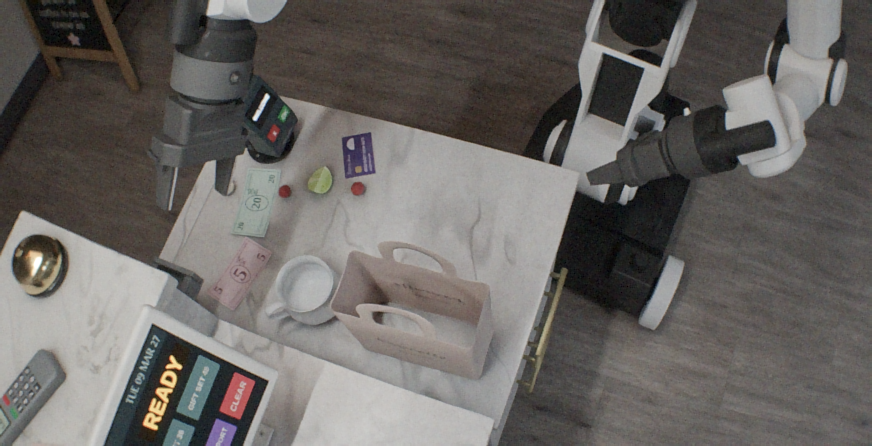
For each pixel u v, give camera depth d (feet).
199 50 2.058
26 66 7.374
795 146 2.493
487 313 2.877
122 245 6.623
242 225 3.729
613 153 4.068
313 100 7.073
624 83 3.941
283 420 2.820
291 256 3.633
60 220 6.848
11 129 7.430
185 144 2.200
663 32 3.653
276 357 2.939
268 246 3.671
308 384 2.876
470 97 6.883
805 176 6.156
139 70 7.585
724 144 2.438
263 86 3.522
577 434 5.451
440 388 3.271
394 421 2.778
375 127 3.906
